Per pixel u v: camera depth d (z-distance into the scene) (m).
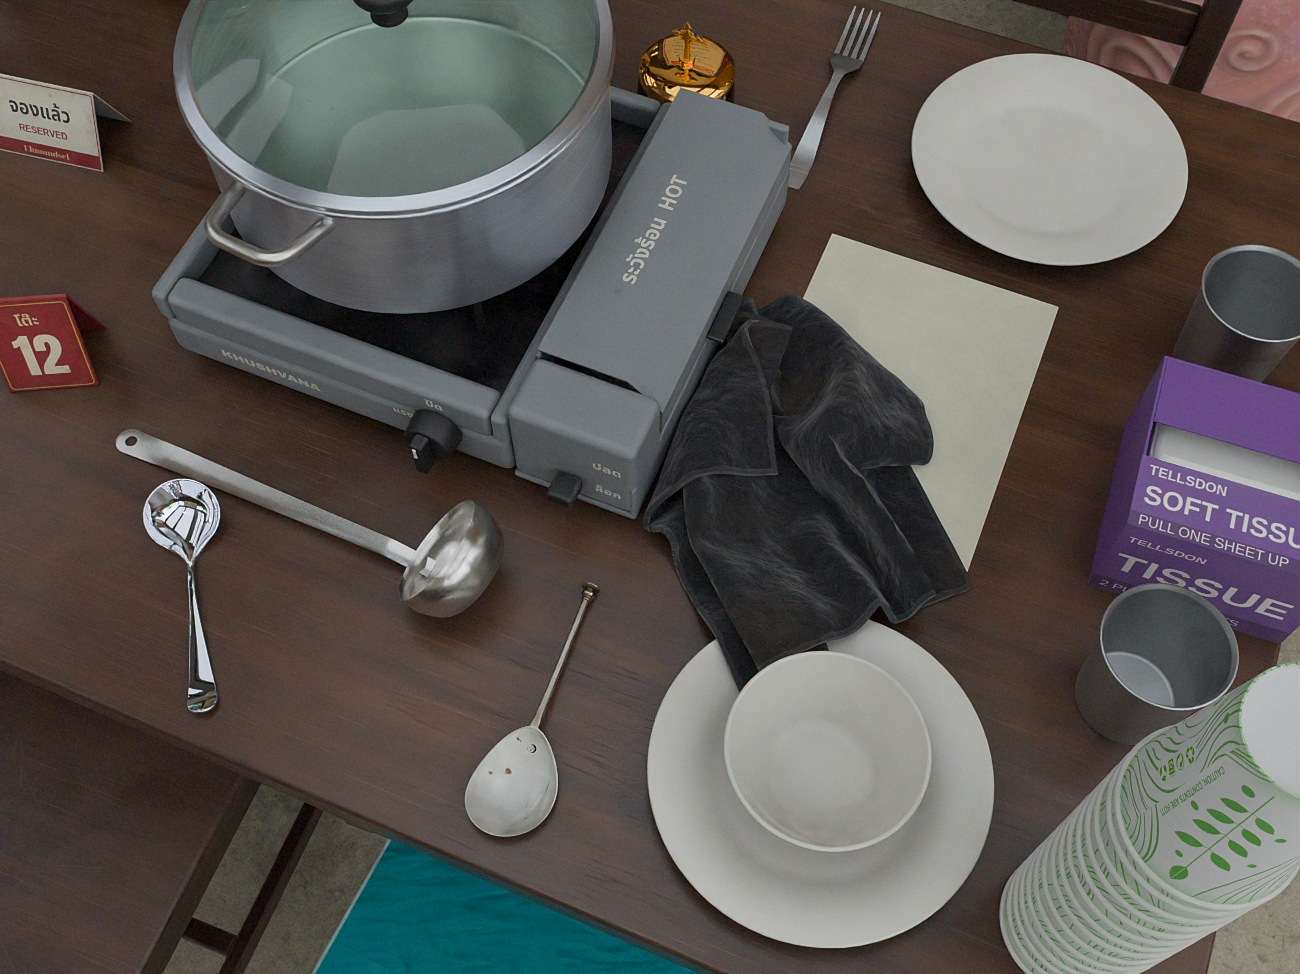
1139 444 0.874
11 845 1.129
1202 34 1.358
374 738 0.858
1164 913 0.616
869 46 1.121
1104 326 0.997
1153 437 0.882
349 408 0.944
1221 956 1.519
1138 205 1.034
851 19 1.129
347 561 0.914
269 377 0.954
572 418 0.854
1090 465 0.945
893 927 0.785
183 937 1.347
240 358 0.946
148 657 0.883
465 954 1.087
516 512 0.930
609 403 0.859
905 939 0.801
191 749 0.870
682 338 0.897
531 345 0.899
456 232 0.811
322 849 1.577
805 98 1.099
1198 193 1.053
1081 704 0.856
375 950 1.089
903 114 1.091
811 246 1.031
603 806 0.838
